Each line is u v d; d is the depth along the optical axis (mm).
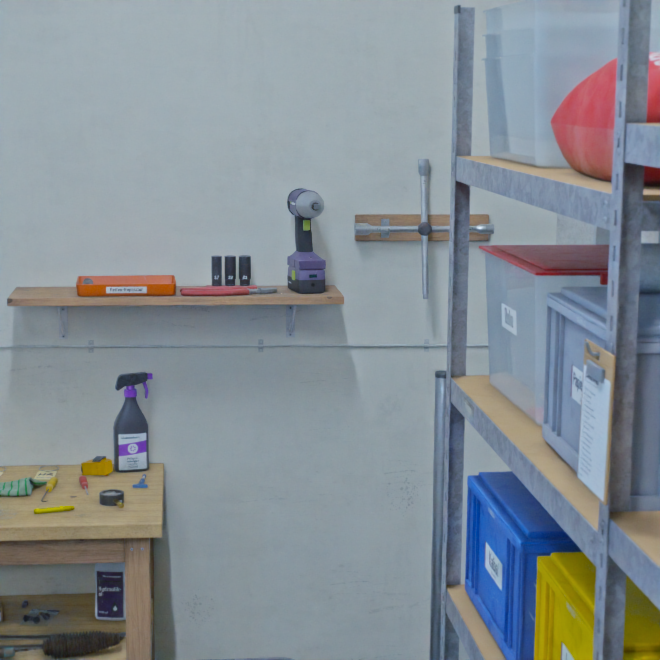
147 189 3799
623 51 1595
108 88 3747
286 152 3819
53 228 3791
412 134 3845
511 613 2329
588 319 1895
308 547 4003
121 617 3741
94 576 3955
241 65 3771
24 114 3736
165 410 3900
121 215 3803
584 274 2199
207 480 3943
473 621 2540
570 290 2064
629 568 1597
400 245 3891
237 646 4029
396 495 4004
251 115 3795
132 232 3813
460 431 2685
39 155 3757
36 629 3683
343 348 3921
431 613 3671
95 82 3741
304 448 3956
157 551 3962
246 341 3891
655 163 1499
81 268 3815
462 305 2646
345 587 4033
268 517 3977
